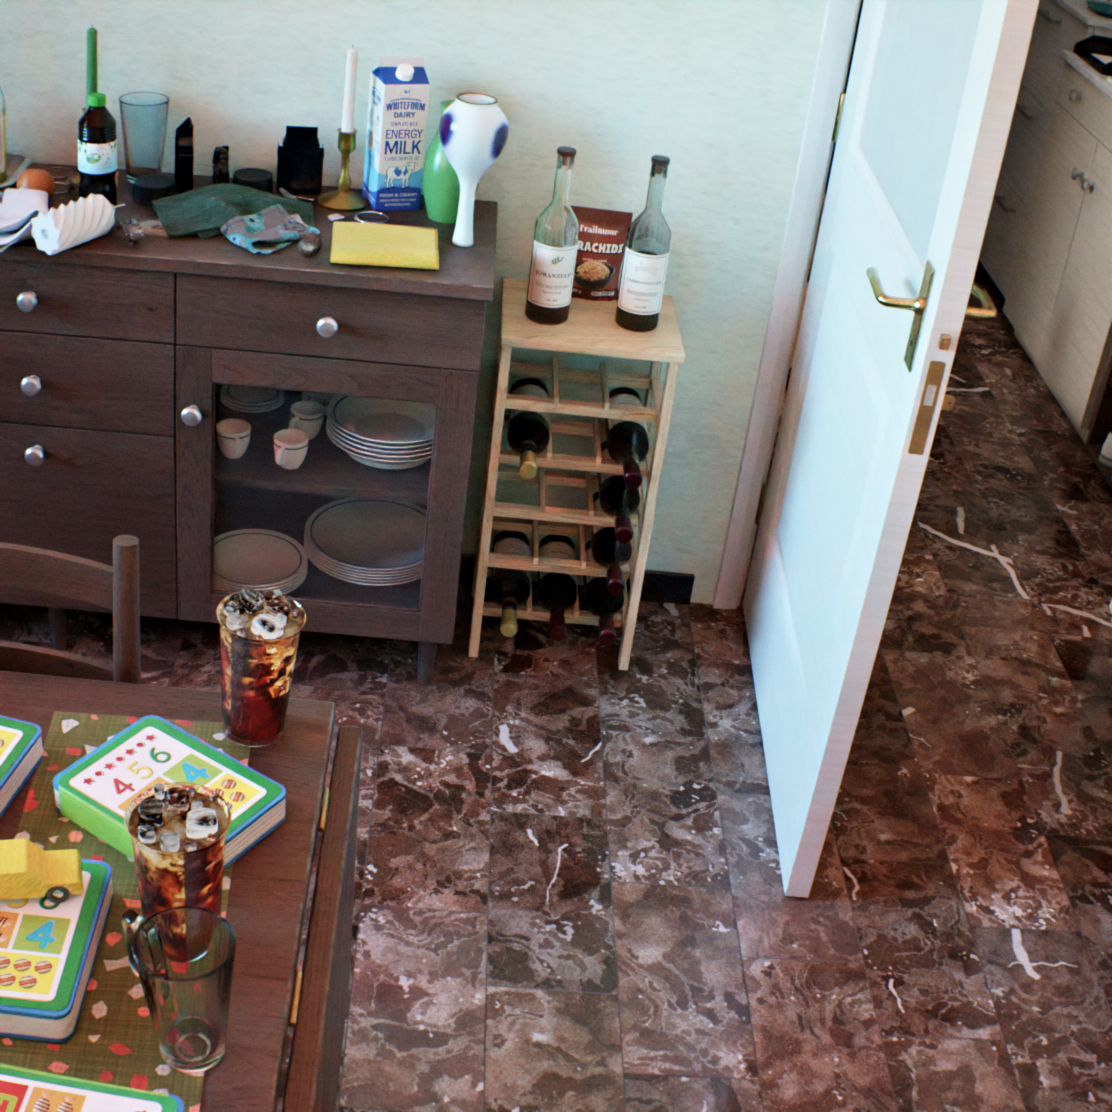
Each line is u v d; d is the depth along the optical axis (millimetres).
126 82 2696
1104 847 2749
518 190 2819
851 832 2715
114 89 2702
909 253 2216
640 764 2813
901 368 2163
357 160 2783
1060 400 4400
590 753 2824
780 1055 2263
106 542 2711
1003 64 1841
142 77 2692
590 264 2803
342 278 2452
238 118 2737
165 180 2634
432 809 2645
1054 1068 2287
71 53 2664
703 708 2978
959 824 2764
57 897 1297
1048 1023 2366
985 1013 2374
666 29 2668
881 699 3068
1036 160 4730
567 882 2532
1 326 2493
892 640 3254
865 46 2593
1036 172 4725
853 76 2672
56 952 1253
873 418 2316
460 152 2481
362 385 2563
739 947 2447
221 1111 1183
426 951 2365
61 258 2422
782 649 2808
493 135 2470
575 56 2691
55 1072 1190
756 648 3070
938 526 3698
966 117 1941
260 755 1556
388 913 2424
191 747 1498
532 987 2327
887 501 2168
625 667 3051
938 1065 2274
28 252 2415
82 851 1406
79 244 2439
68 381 2548
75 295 2468
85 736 1544
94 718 1570
